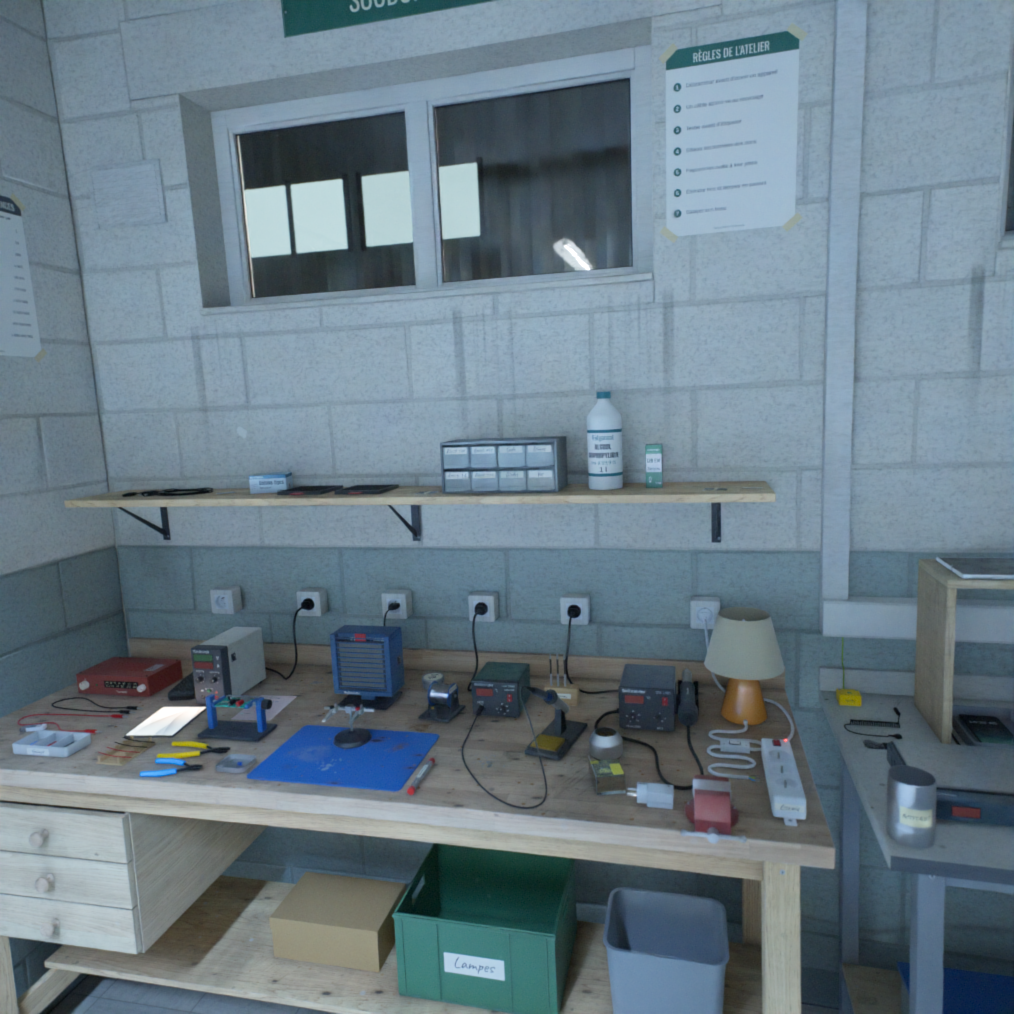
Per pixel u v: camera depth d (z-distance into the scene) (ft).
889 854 4.004
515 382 6.420
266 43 6.494
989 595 5.782
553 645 6.703
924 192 5.490
